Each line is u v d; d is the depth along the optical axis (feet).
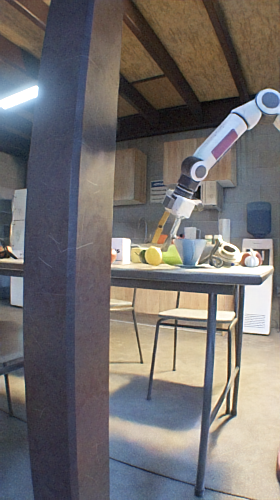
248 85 10.174
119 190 12.350
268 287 9.494
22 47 8.146
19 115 12.974
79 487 1.231
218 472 3.083
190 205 3.195
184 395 5.244
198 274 2.564
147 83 10.484
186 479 2.979
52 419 1.263
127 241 3.931
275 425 4.069
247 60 8.682
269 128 10.789
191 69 9.464
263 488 2.741
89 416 1.326
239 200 11.261
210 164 3.102
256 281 2.347
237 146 11.334
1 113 12.063
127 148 13.535
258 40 7.644
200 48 8.297
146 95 11.381
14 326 3.780
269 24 6.913
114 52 1.472
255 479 2.906
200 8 6.617
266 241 9.575
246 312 9.776
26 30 7.384
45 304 1.289
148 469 3.162
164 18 7.074
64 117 1.283
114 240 3.791
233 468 3.141
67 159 1.262
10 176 15.521
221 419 4.352
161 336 9.428
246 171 11.164
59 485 1.246
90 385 1.340
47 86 1.346
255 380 5.865
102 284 1.432
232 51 7.780
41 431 1.295
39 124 1.353
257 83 9.974
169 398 5.119
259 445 3.586
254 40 7.668
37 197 1.333
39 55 8.632
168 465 3.243
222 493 2.719
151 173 12.949
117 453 3.465
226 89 10.601
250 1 6.185
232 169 10.523
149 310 10.667
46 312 1.285
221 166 10.410
